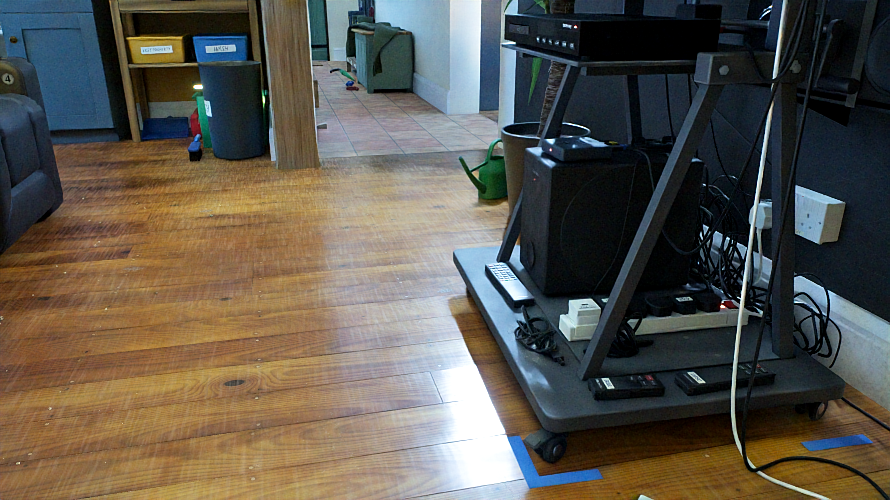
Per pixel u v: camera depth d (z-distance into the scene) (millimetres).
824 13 855
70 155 3268
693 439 1174
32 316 1626
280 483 1069
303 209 2440
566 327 1293
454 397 1297
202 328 1567
